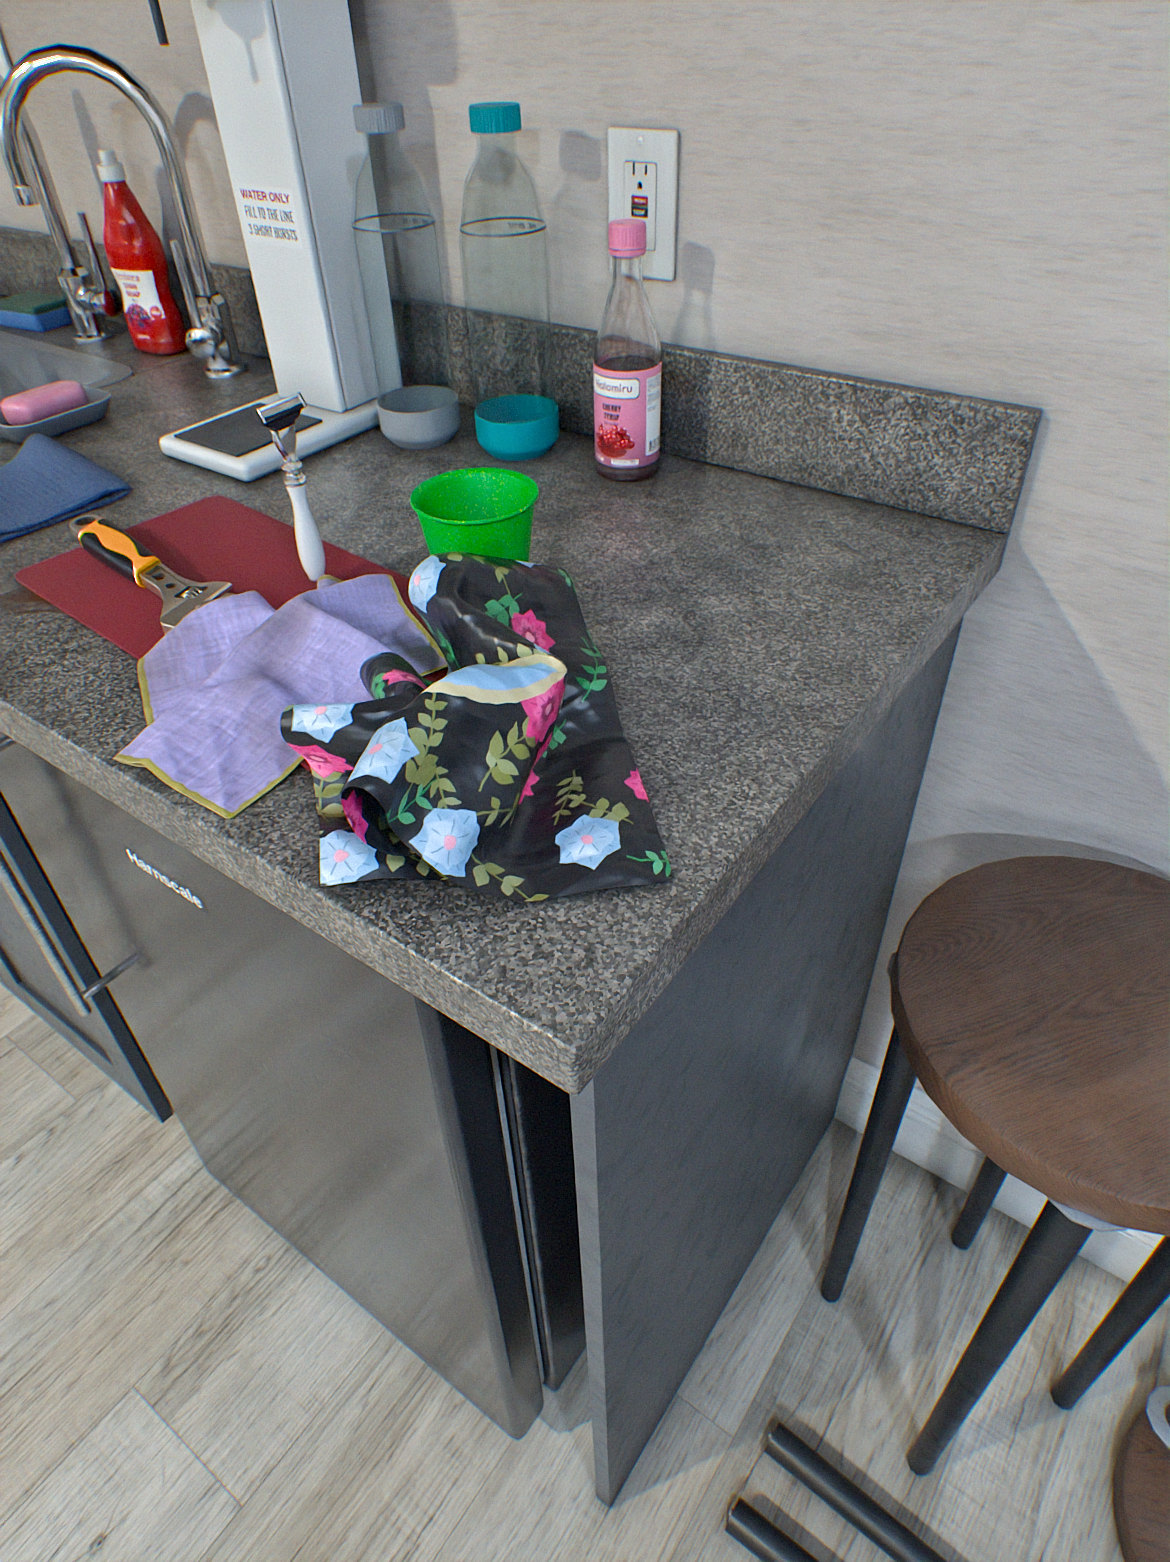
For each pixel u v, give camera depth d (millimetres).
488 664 560
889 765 852
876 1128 948
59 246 1261
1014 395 758
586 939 487
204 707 631
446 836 488
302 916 545
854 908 957
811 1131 1264
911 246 745
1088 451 748
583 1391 1139
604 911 501
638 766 590
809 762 587
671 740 608
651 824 541
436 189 973
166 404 1122
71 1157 1387
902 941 800
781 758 591
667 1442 1097
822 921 859
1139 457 730
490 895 497
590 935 489
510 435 935
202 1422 1127
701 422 917
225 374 1186
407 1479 1078
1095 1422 1098
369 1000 609
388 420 973
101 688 674
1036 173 674
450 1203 736
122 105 1174
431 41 890
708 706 635
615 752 588
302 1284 1242
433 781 487
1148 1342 1159
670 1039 617
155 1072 1154
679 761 592
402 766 464
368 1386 1150
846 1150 1357
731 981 685
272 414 676
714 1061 727
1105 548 779
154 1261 1270
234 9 824
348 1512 1056
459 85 897
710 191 813
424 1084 631
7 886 875
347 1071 713
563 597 649
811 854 741
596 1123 559
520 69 854
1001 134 674
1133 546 766
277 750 604
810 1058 1060
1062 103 646
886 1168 1335
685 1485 1065
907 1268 1233
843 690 643
